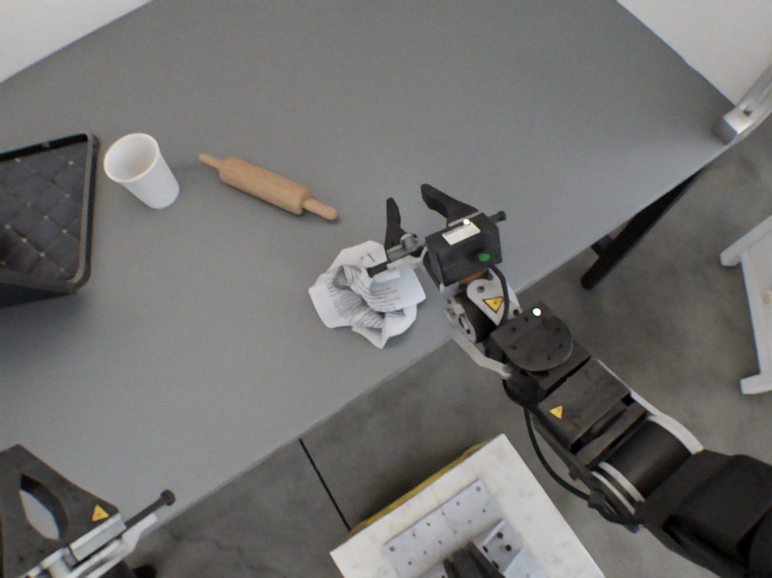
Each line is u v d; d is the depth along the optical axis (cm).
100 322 67.4
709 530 25.8
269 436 61.4
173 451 61.0
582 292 145.7
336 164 75.2
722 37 72.6
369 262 63.7
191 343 65.9
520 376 45.0
